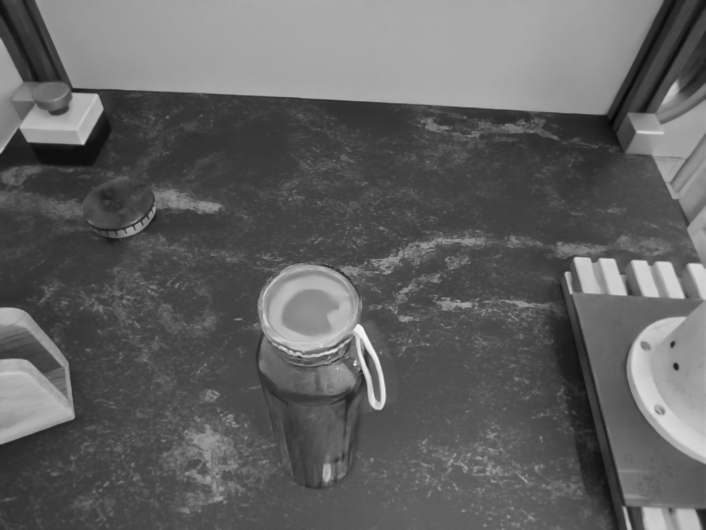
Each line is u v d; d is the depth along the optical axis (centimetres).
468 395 44.7
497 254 54.3
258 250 53.9
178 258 53.0
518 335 48.5
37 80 66.1
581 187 60.9
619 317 44.5
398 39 62.7
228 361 46.1
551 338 48.3
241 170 61.2
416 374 45.8
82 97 60.4
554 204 59.0
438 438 42.4
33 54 62.2
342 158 62.9
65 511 38.2
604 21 59.4
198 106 68.5
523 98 68.3
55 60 65.7
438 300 50.6
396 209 57.9
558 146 65.3
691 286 48.2
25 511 38.1
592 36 60.9
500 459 41.4
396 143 64.8
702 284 47.6
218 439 41.9
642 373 40.2
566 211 58.4
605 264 48.8
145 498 39.0
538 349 47.6
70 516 38.0
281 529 37.9
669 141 156.9
